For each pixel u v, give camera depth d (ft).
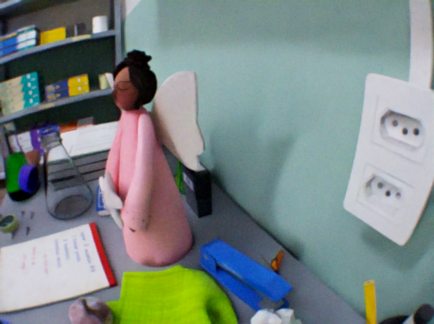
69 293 0.777
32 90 3.689
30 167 1.167
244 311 0.799
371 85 0.478
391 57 0.509
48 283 0.793
